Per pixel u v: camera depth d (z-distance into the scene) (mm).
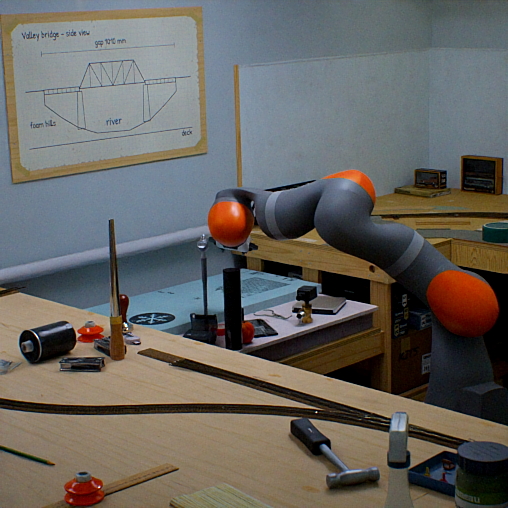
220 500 1972
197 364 2705
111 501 2002
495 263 3868
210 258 4196
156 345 2878
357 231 3024
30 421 2389
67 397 2525
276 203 3171
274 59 4287
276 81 4305
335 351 3674
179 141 4007
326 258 3937
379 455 2165
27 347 2746
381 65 4718
